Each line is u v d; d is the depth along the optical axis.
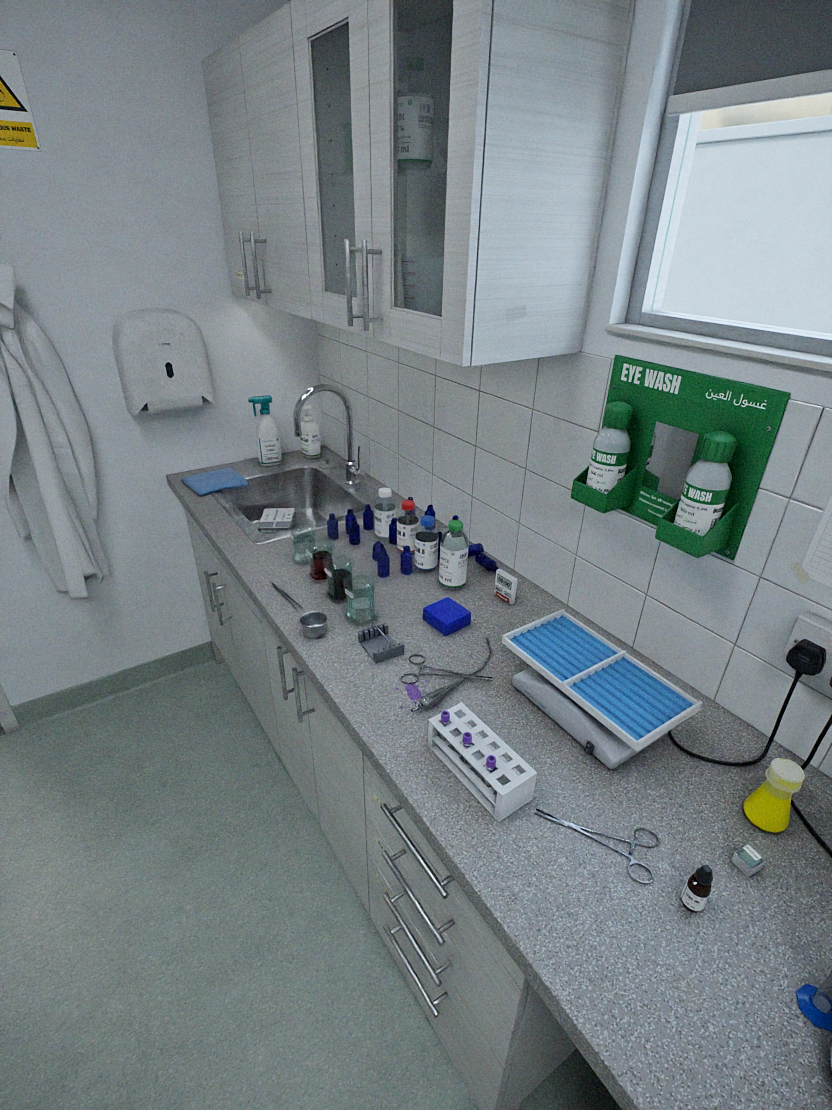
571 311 1.136
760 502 0.977
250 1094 1.320
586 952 0.752
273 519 2.090
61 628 2.169
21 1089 1.321
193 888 1.724
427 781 0.977
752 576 1.023
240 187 1.671
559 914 0.793
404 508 1.584
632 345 1.099
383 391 1.914
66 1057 1.372
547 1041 1.101
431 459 1.783
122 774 2.072
